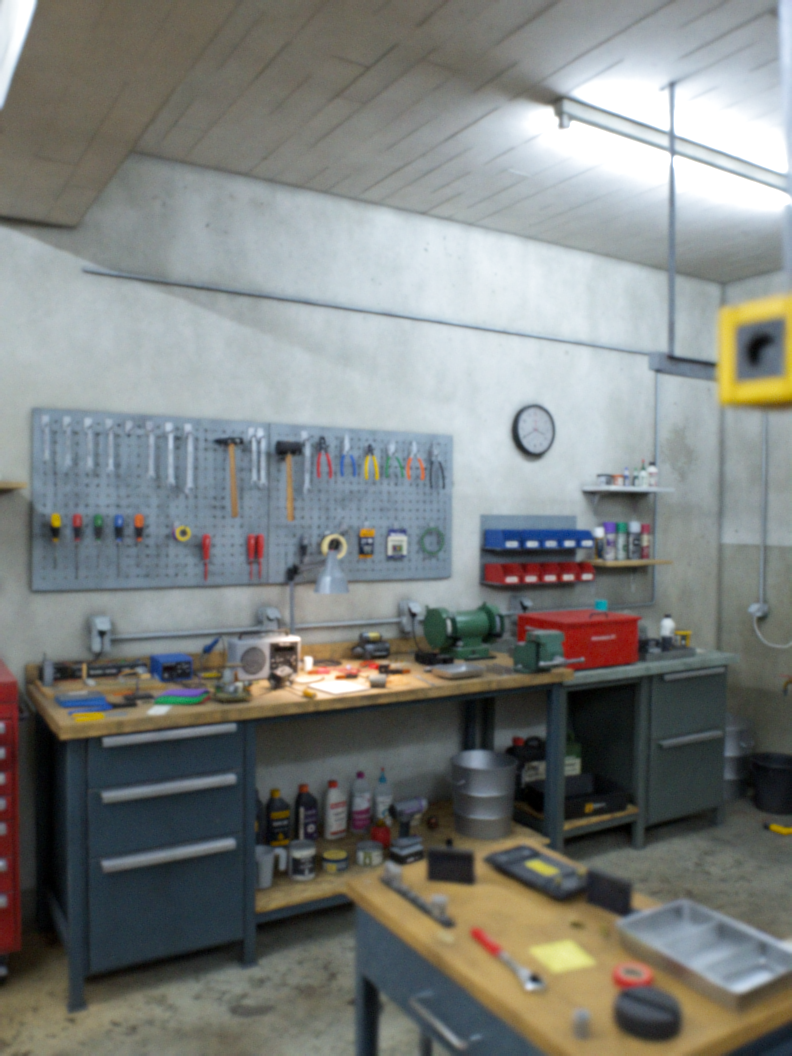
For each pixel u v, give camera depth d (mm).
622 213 3865
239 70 2634
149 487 3309
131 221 3264
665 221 3957
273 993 2708
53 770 3009
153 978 2779
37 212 2986
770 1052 1196
